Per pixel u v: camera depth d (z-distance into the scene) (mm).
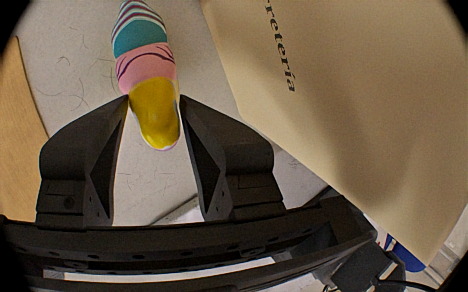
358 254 278
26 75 132
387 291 211
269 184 82
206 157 118
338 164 107
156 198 239
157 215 248
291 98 122
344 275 278
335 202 86
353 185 100
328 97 90
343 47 67
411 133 55
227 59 190
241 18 125
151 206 241
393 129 63
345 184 107
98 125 78
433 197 53
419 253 63
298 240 96
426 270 2144
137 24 125
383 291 216
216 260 81
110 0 145
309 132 121
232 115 236
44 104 153
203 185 109
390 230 81
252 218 72
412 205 65
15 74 123
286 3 81
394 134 63
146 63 125
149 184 230
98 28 151
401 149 62
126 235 56
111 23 155
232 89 216
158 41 134
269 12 96
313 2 67
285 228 72
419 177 57
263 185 81
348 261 285
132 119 198
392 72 53
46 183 54
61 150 57
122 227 60
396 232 77
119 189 218
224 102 227
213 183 111
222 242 63
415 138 54
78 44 149
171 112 118
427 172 53
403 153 62
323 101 95
